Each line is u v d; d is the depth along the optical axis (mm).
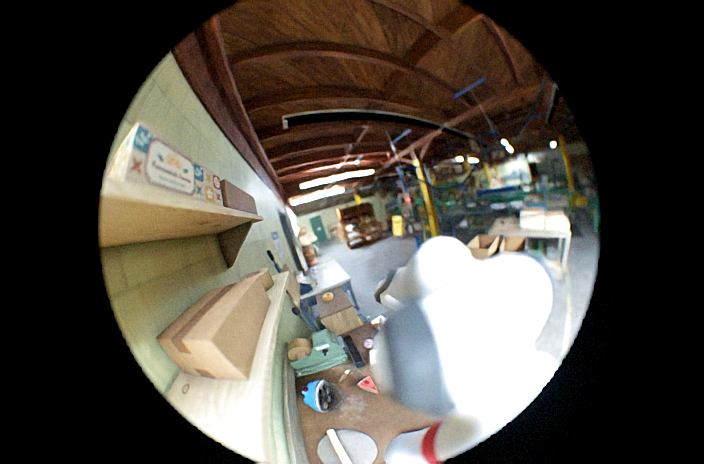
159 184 65
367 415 205
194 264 267
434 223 3413
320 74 908
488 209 3037
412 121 1447
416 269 162
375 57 636
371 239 6579
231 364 89
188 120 202
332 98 1160
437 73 882
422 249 171
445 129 1714
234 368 88
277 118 1408
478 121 2061
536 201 1149
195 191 162
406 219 2698
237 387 70
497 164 7972
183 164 118
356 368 485
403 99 1479
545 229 606
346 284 1560
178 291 158
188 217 159
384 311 1915
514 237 800
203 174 191
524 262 59
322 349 535
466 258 133
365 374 437
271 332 228
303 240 6159
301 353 563
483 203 2799
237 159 841
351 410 241
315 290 1454
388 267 3418
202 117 296
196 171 163
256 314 251
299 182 4236
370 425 152
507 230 1261
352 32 402
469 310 59
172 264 167
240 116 806
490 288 62
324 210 10962
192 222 192
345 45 543
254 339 187
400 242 5067
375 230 6671
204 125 334
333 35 420
